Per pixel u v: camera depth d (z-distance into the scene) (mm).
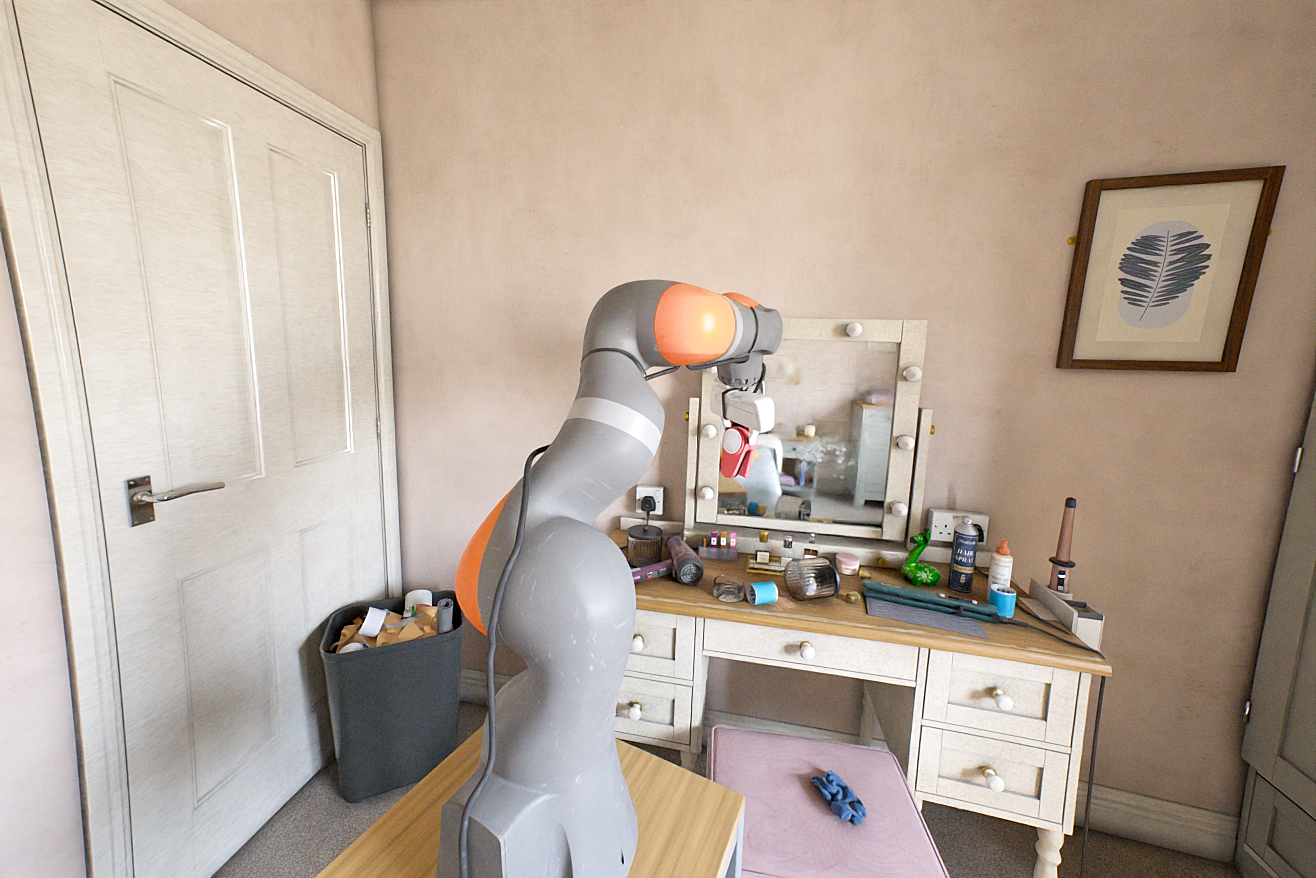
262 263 1317
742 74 1434
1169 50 1239
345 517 1651
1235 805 1435
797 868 892
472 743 832
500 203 1637
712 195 1496
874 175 1399
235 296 1263
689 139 1488
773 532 1540
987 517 1425
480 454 1778
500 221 1645
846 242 1437
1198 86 1237
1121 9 1246
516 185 1617
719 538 1510
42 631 967
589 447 642
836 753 1135
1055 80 1288
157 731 1160
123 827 1107
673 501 1652
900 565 1410
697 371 1578
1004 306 1376
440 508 1843
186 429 1169
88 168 990
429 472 1831
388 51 1645
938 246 1390
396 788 1540
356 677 1427
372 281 1691
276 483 1390
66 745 1016
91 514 1003
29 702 962
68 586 982
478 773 601
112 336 1030
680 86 1473
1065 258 1333
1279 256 1250
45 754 990
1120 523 1392
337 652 1475
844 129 1399
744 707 1699
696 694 1230
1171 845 1467
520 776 580
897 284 1424
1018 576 1463
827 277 1460
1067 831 1092
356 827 1433
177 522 1160
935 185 1371
